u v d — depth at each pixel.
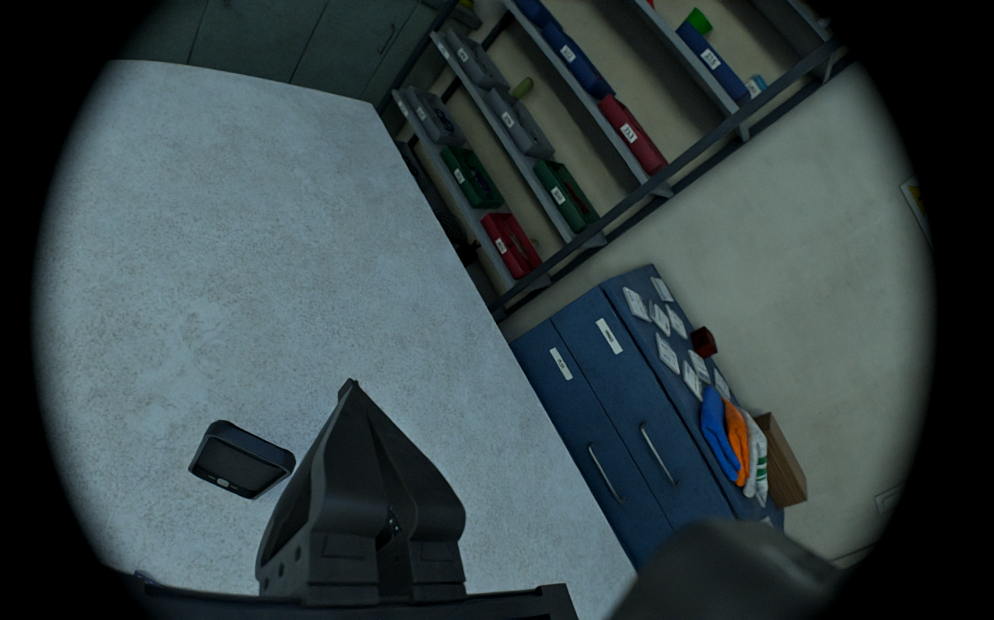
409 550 0.111
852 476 1.041
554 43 1.099
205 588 0.342
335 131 0.828
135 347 0.404
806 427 1.110
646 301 1.071
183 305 0.462
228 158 0.610
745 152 1.084
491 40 1.474
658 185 0.993
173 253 0.482
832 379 1.048
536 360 1.088
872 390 0.983
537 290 1.558
